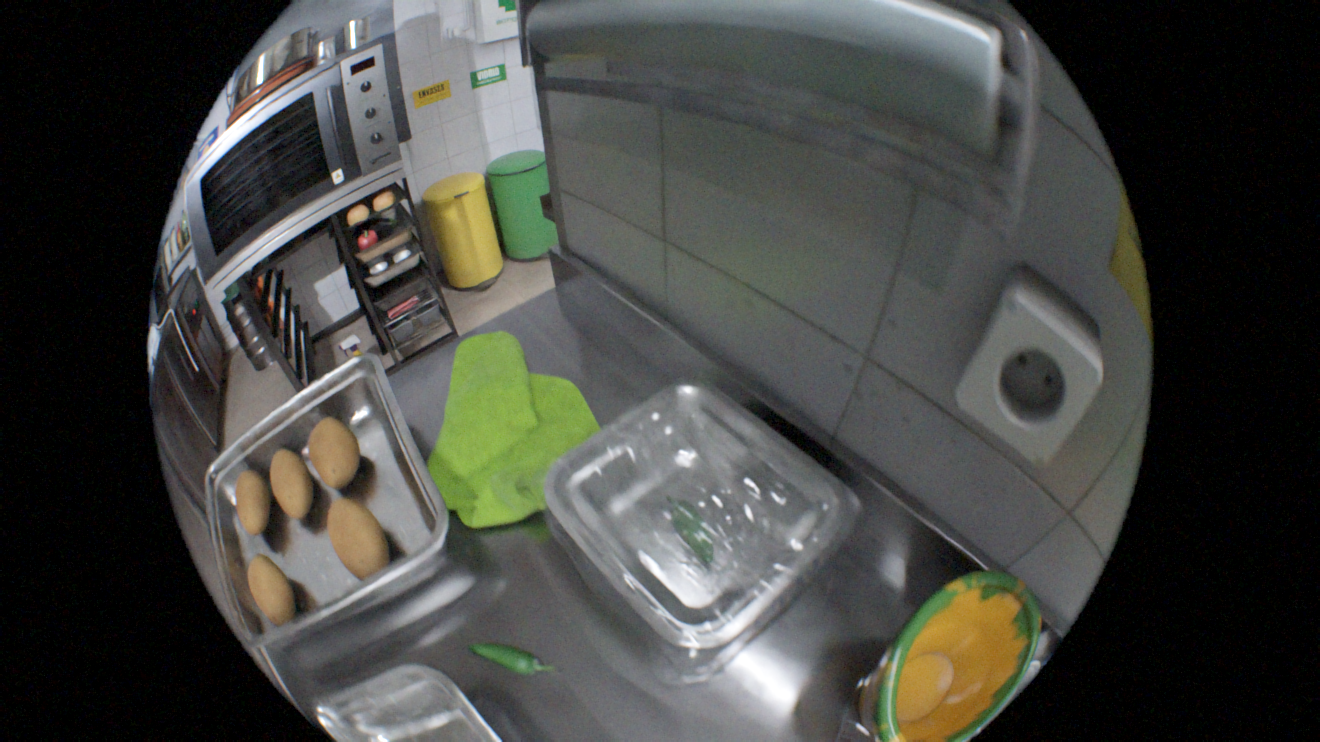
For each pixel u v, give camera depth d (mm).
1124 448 106
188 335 1167
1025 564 201
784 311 316
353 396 411
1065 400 123
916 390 250
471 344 506
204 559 610
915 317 228
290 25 806
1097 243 105
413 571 282
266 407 1588
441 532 270
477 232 1974
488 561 318
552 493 295
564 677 249
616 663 259
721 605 283
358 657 232
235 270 922
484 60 1776
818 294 282
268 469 349
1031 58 54
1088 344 110
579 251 525
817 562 307
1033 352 146
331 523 281
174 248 1074
